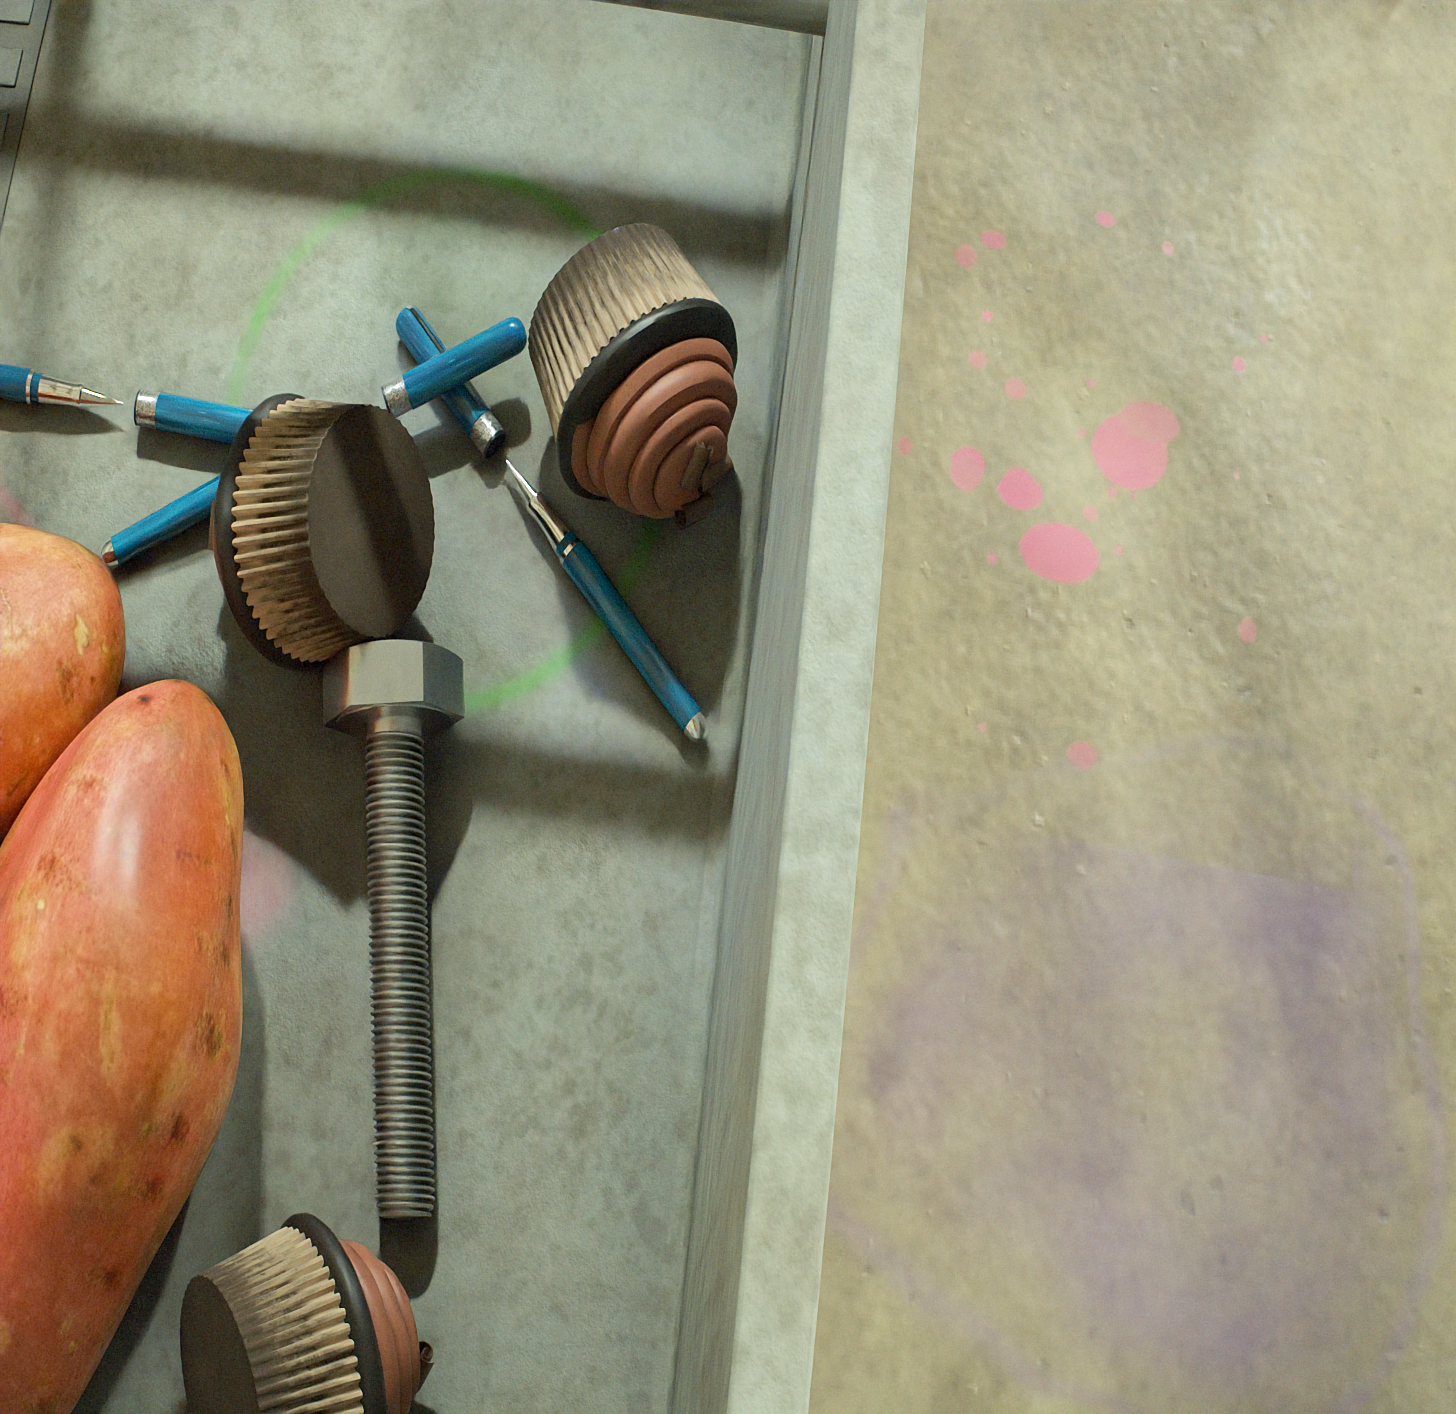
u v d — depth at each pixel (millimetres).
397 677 665
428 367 712
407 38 763
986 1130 1036
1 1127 591
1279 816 1076
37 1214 590
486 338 713
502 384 731
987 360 1133
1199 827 1074
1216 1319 1015
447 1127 671
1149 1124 1038
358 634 662
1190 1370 1009
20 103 754
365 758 699
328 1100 672
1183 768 1081
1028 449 1121
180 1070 605
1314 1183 1032
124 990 592
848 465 423
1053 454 1121
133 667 704
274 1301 599
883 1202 1027
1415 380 1136
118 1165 596
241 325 734
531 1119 672
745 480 724
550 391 688
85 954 591
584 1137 671
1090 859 1069
